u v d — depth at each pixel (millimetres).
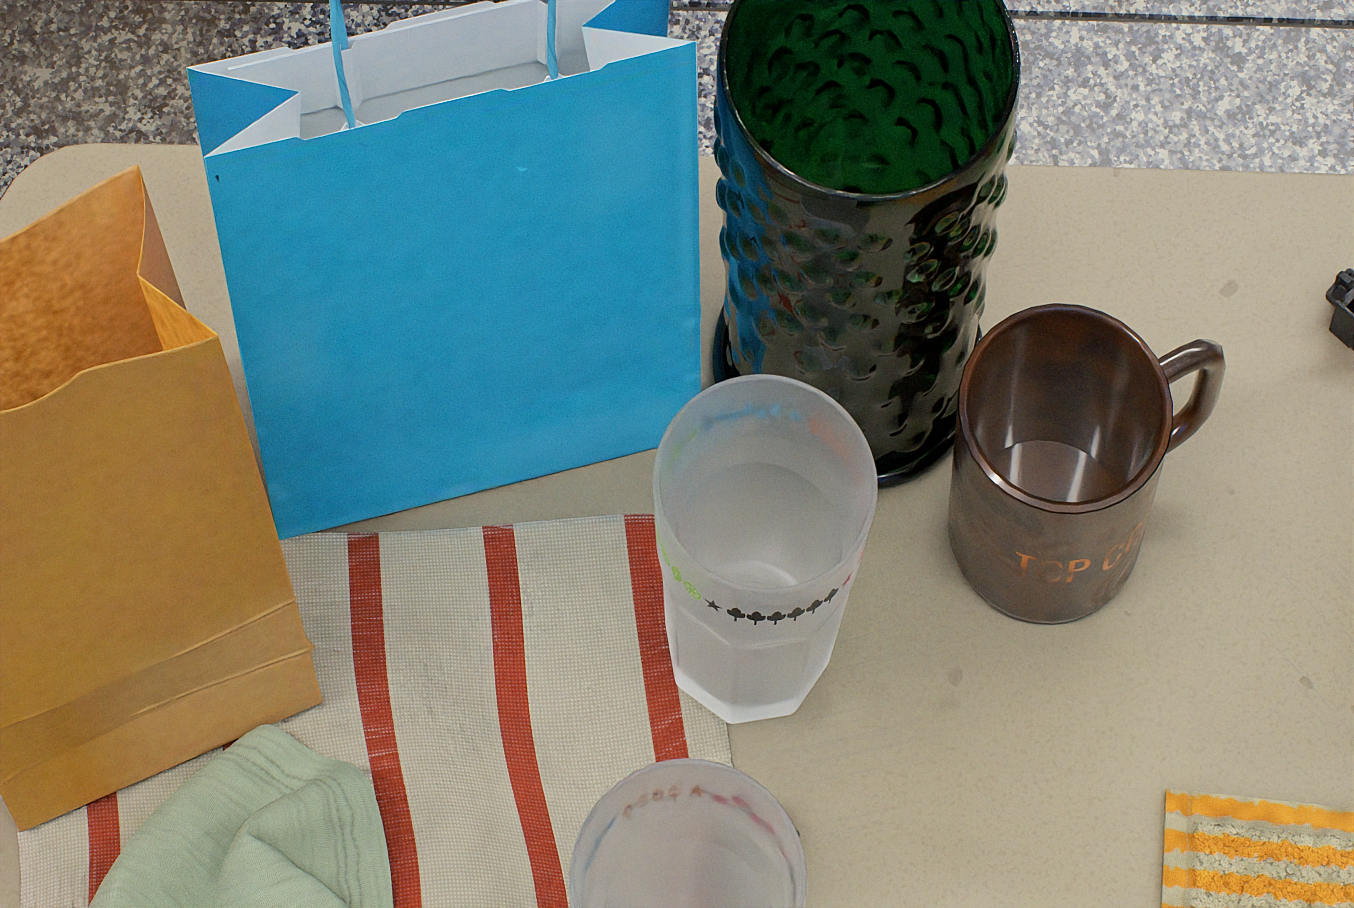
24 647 1189
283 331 1241
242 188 1174
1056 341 1295
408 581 1337
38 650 1194
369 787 1278
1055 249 1402
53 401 1100
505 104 1177
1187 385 1373
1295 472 1355
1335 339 1382
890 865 1284
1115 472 1343
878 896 1278
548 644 1325
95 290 1172
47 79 2335
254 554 1206
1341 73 2326
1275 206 1410
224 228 1188
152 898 1248
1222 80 2324
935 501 1351
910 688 1316
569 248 1248
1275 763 1300
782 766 1302
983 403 1307
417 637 1327
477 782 1300
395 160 1184
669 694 1314
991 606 1331
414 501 1346
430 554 1342
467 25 1197
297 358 1256
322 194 1188
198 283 1399
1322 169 2292
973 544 1301
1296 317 1386
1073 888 1279
